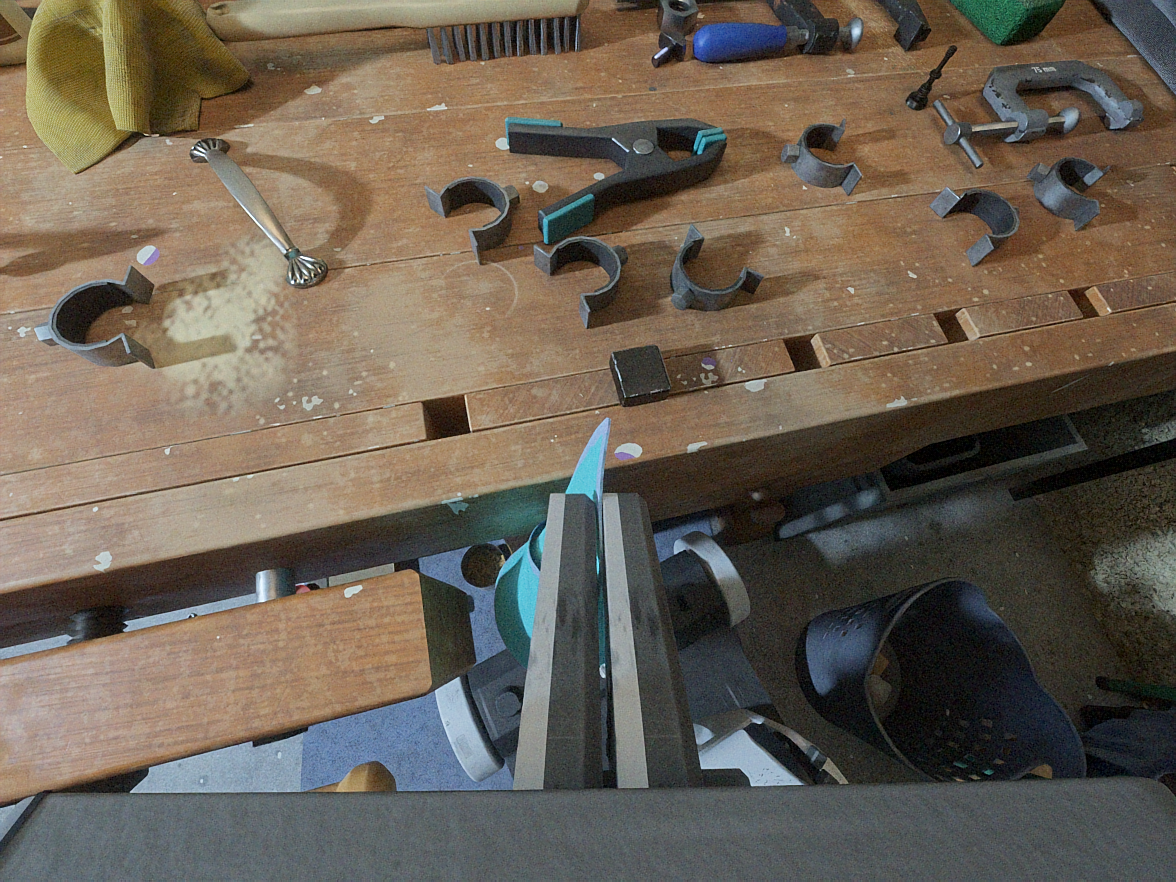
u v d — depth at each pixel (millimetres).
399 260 314
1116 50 467
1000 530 1208
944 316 345
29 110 315
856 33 413
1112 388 420
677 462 301
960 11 467
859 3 457
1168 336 344
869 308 331
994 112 416
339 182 331
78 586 249
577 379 294
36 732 212
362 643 235
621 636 65
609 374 297
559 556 80
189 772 906
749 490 499
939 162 388
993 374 320
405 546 342
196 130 338
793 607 1102
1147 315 349
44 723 213
